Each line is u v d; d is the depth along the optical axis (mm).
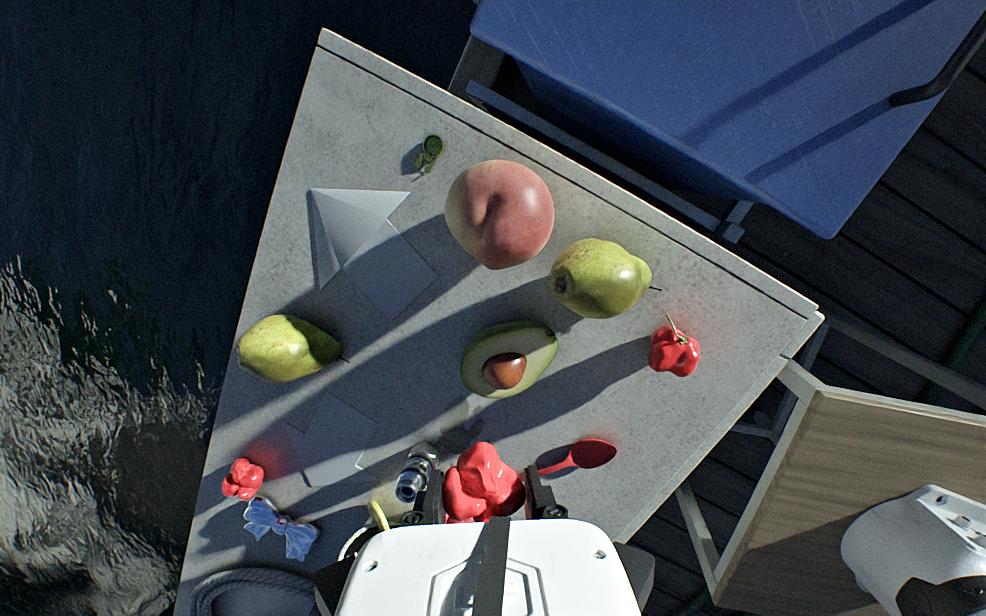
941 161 924
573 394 396
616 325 366
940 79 320
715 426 385
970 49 307
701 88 393
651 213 330
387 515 486
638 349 371
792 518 521
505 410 412
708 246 332
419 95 325
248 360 349
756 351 356
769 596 571
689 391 377
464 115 326
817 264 1047
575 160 1051
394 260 375
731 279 338
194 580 597
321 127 345
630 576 160
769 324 346
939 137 911
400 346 405
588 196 333
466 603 123
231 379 451
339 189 360
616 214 335
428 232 363
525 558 142
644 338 367
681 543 1416
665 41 384
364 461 462
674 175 689
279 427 464
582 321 370
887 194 967
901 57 358
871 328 1079
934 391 1080
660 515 1387
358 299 395
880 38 356
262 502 495
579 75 405
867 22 353
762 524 531
